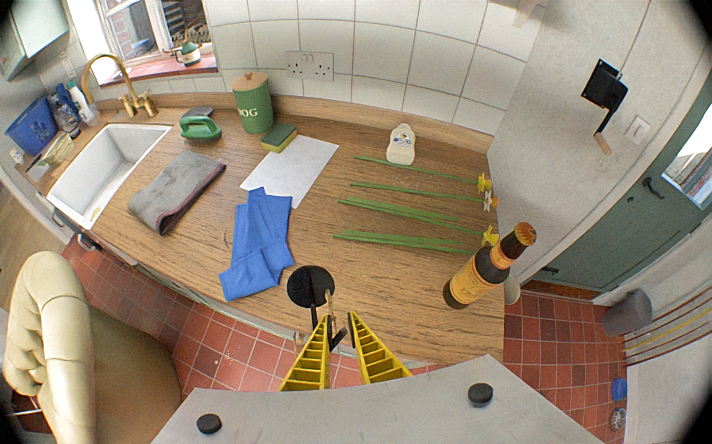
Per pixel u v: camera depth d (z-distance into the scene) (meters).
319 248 0.492
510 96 0.540
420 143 0.701
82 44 0.575
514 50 0.444
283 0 0.481
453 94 0.594
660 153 0.414
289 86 0.696
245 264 0.449
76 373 0.334
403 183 0.603
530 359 1.104
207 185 0.571
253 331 1.198
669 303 0.730
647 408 0.557
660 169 0.449
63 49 0.567
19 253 1.164
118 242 0.464
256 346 1.153
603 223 0.748
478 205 0.573
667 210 0.530
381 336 0.397
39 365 0.448
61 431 0.205
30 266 0.411
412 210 0.536
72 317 0.410
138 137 0.821
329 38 0.553
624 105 0.396
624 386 0.824
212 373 1.038
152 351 0.902
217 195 0.561
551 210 0.799
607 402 0.821
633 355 0.882
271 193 0.569
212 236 0.495
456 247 0.503
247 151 0.656
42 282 0.385
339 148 0.669
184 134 0.655
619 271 0.956
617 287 1.063
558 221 0.829
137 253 0.454
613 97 0.351
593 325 1.174
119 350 0.645
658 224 0.613
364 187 0.589
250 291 0.420
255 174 0.603
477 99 0.582
